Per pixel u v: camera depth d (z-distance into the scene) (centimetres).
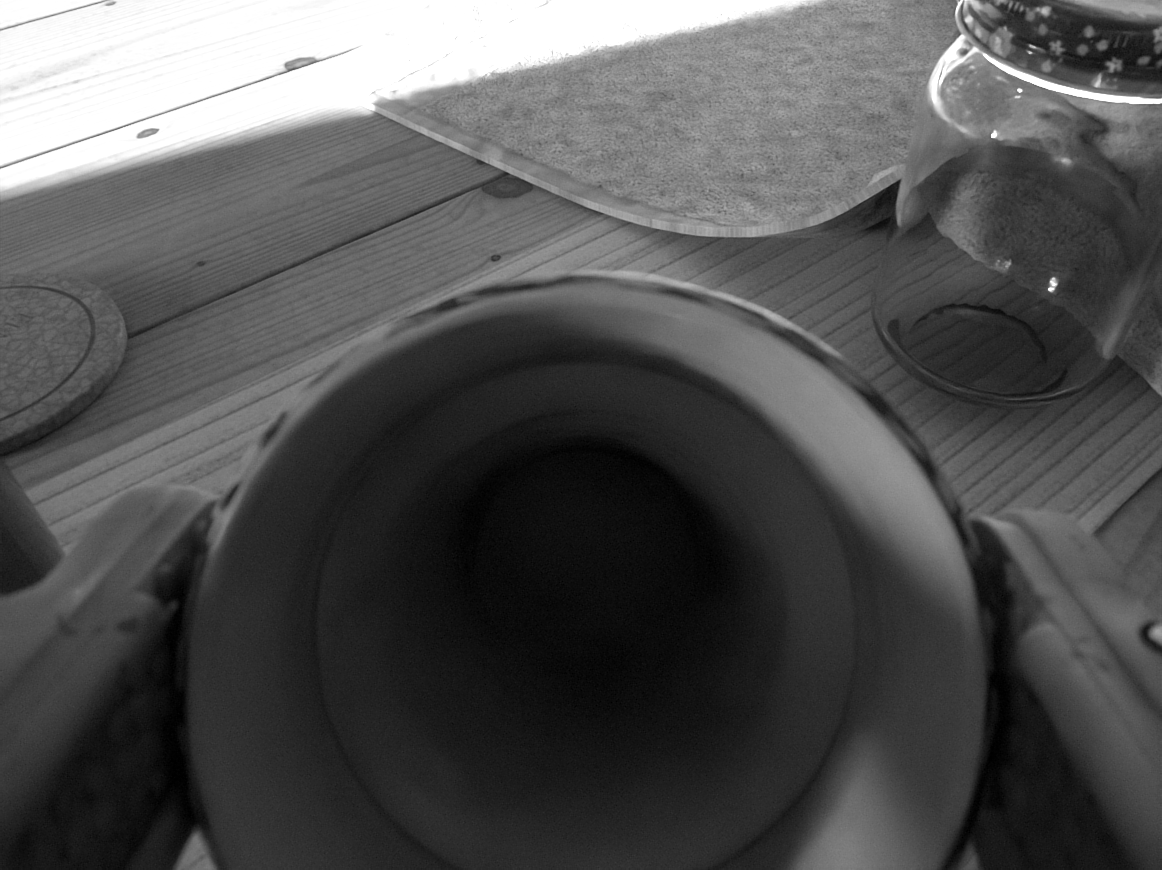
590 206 39.5
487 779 13.5
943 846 9.0
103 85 47.6
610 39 49.9
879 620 10.7
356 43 50.6
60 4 54.5
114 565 8.8
